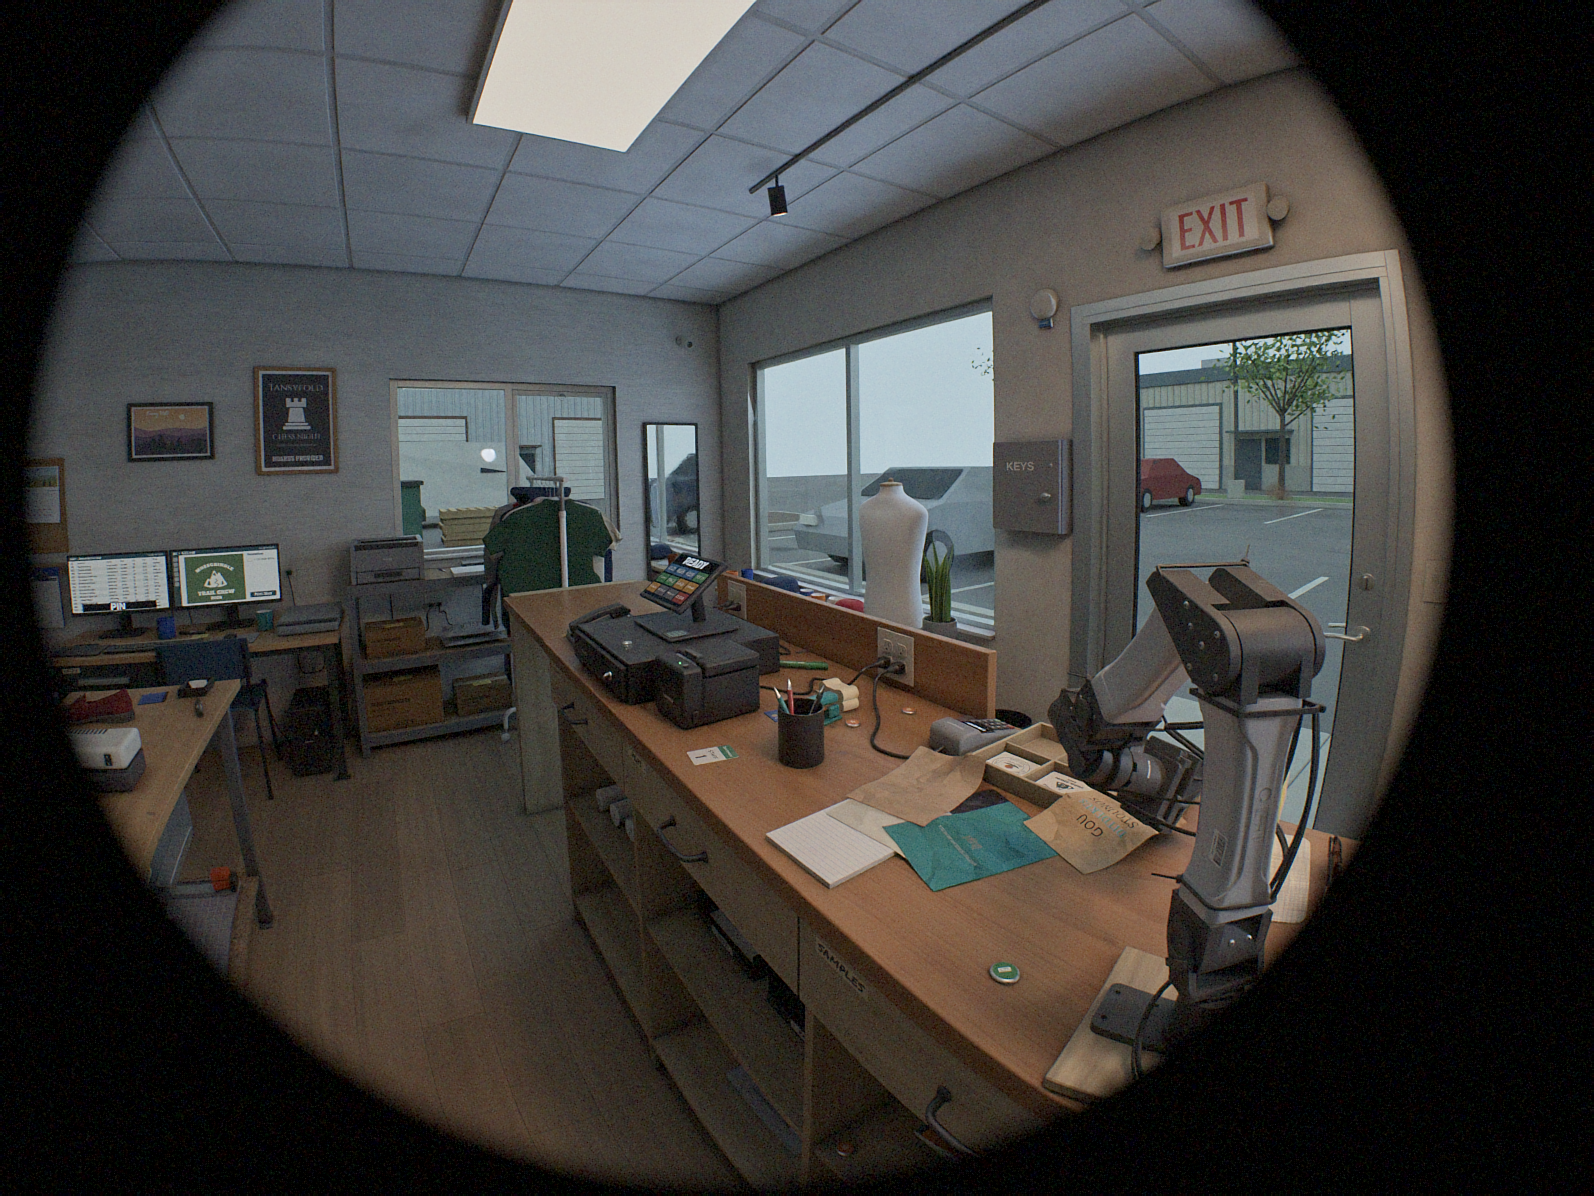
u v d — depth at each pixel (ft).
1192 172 6.017
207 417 9.952
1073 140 7.054
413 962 5.636
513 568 9.187
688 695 4.061
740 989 3.810
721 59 5.617
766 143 7.310
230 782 5.771
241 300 10.161
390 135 6.579
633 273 12.403
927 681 4.484
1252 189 5.407
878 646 4.898
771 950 2.731
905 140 7.231
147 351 9.400
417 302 11.729
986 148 7.375
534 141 7.025
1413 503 4.465
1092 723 2.135
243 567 9.847
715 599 15.327
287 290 10.548
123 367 9.199
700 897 4.592
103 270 8.866
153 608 9.079
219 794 8.556
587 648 5.237
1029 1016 1.726
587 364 13.513
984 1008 1.786
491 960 5.765
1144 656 1.865
